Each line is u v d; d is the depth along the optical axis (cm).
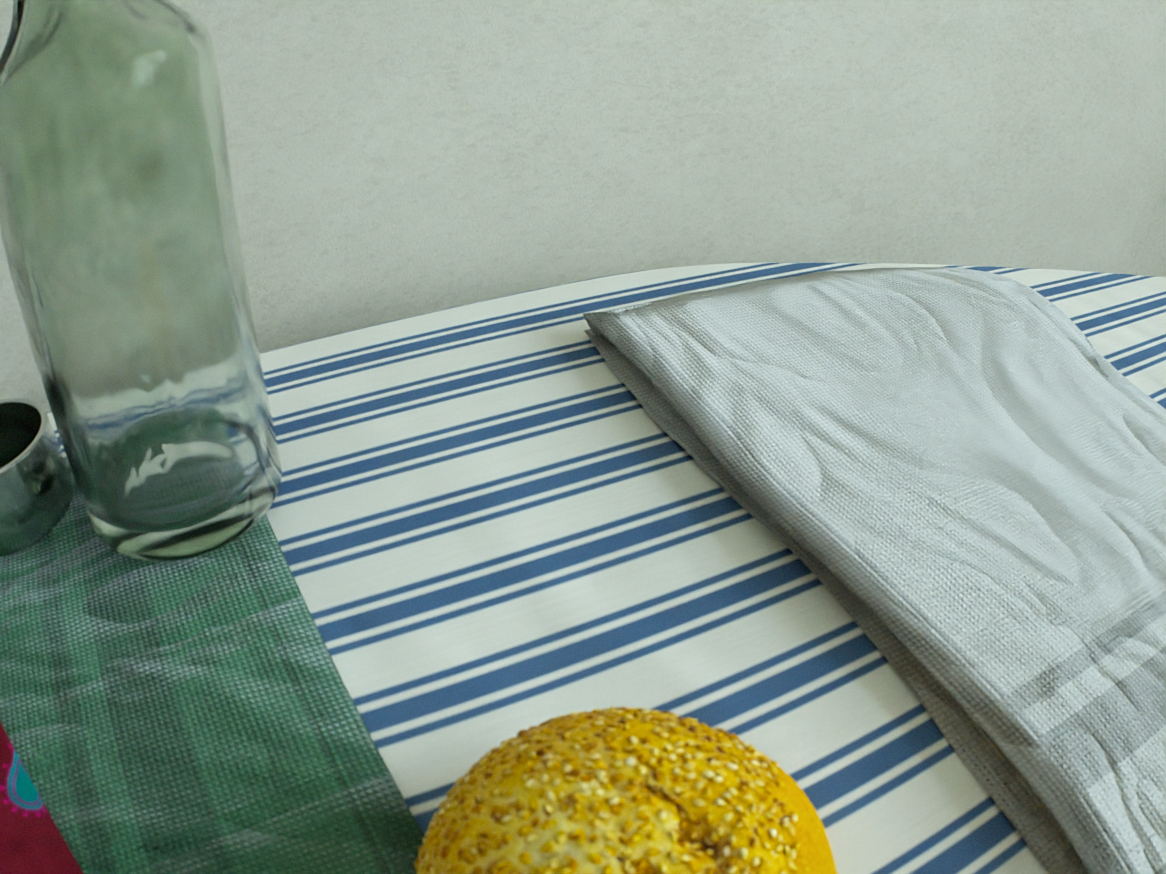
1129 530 23.1
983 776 17.8
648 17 37.1
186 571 22.6
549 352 31.8
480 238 40.2
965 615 20.8
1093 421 27.7
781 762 18.6
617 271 44.6
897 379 29.3
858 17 41.6
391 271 39.1
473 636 21.4
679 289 35.9
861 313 32.7
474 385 30.1
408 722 19.3
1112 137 56.8
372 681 20.2
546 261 42.5
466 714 19.6
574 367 31.0
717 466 26.6
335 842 16.7
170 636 20.8
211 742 18.4
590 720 15.9
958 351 30.5
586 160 40.2
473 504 25.3
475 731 19.2
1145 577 21.6
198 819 16.8
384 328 33.1
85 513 24.2
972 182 52.5
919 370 29.8
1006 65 48.0
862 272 36.0
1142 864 14.7
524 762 14.8
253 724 18.8
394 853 16.6
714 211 45.1
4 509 21.8
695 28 38.4
